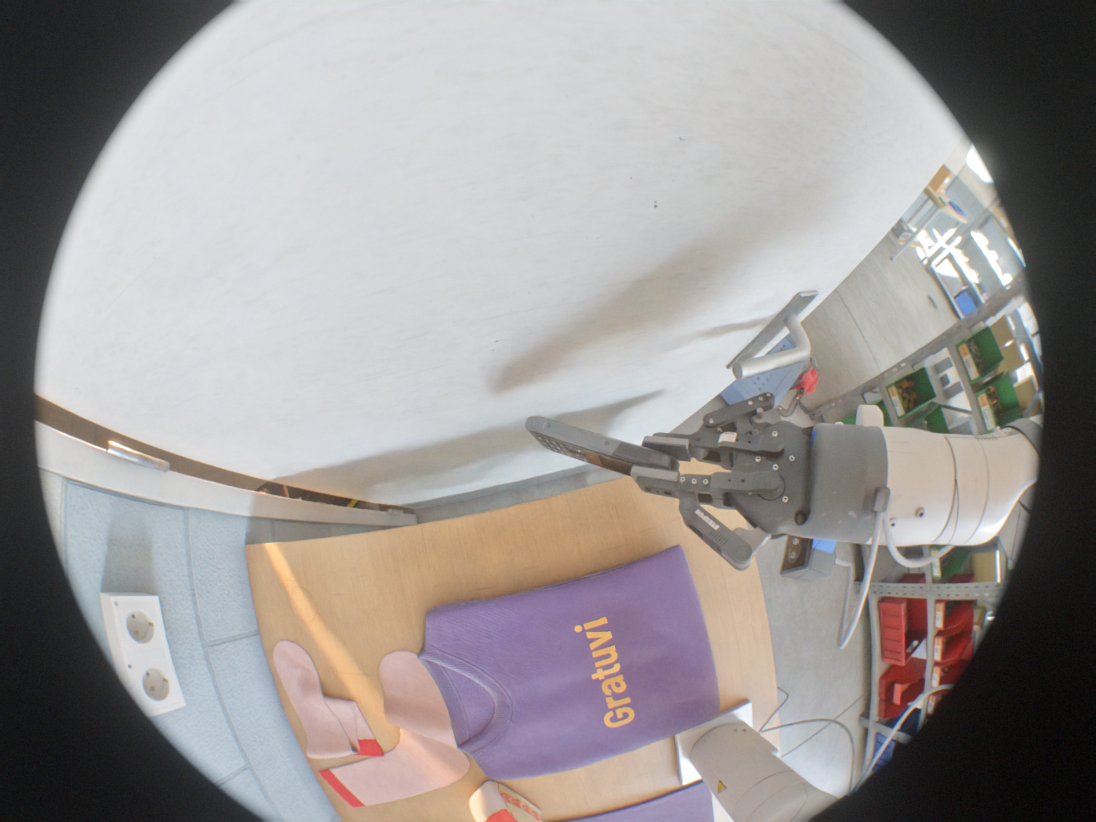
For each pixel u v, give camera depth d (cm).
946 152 7.8
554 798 24.4
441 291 19.5
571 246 18.6
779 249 21.6
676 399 59.0
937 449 9.3
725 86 9.1
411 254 16.1
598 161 13.2
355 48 5.7
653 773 25.6
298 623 33.9
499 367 31.0
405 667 32.6
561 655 31.2
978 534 6.2
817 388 141.4
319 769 23.3
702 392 59.4
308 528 57.4
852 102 8.0
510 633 32.4
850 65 5.8
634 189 15.1
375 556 38.4
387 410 33.4
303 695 28.6
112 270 6.8
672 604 33.0
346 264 15.1
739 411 21.6
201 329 14.1
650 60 8.2
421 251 16.1
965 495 7.2
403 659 33.1
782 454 17.7
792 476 16.5
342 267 15.2
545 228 16.8
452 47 6.9
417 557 38.6
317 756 23.2
